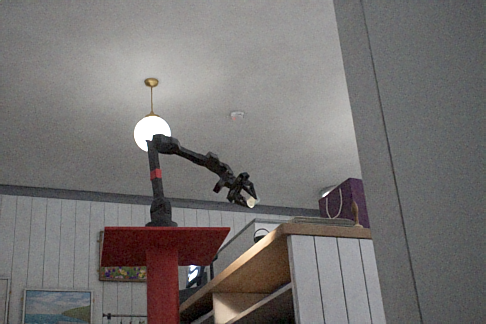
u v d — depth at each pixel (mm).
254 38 4490
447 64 949
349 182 2746
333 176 6738
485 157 860
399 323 1079
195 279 3807
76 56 4531
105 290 6333
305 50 4663
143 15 4182
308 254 2293
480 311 841
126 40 4407
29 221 6343
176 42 4467
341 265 2325
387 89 1086
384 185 1136
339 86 5141
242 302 2991
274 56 4703
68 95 4976
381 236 1150
